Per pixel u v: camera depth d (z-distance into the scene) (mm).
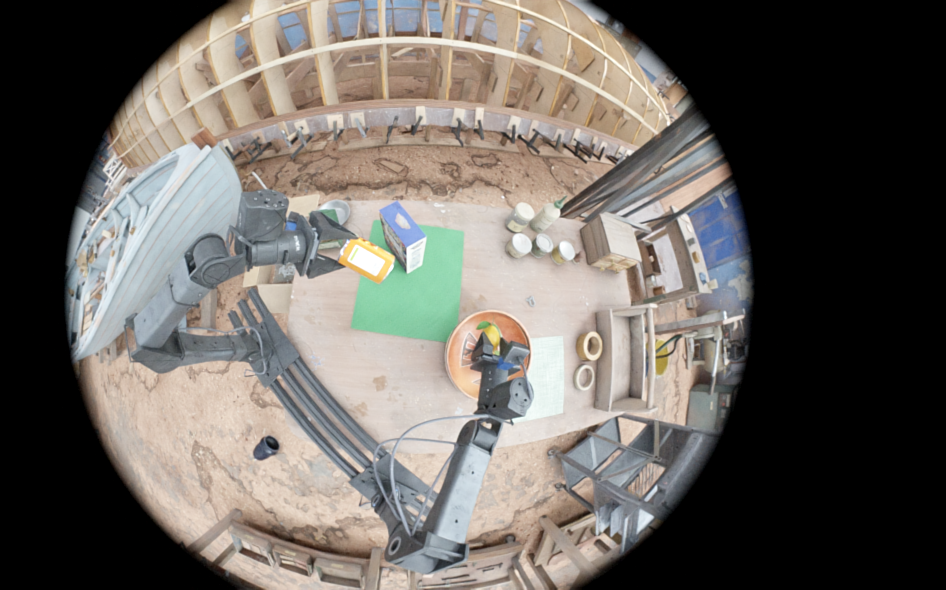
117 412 987
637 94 790
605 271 727
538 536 910
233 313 642
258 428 1204
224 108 1147
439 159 1797
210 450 1099
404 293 693
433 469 1169
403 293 693
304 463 1154
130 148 944
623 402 532
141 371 1200
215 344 366
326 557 763
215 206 817
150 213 485
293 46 2138
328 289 698
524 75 1133
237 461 1104
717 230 965
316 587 706
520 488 1097
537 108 1178
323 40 735
